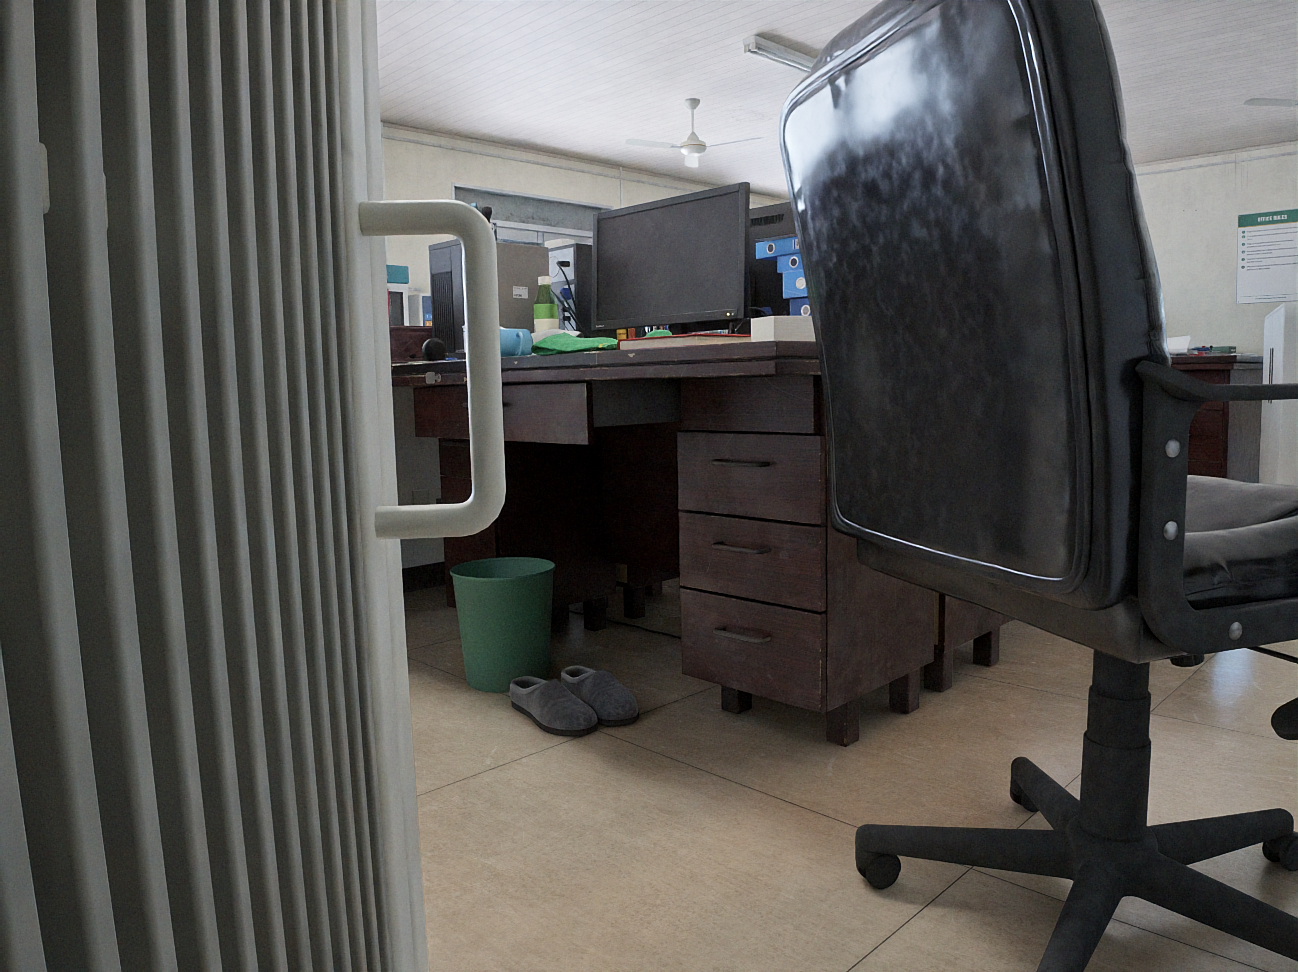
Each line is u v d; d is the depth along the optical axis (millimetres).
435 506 244
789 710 1924
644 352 1496
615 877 1283
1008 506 873
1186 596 797
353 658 215
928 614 1874
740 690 1755
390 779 246
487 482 241
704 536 1784
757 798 1519
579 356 1613
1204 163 8816
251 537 155
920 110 865
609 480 2518
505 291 2408
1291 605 813
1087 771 1111
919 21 832
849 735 1721
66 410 99
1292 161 8270
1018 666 2160
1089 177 719
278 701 159
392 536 242
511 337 1925
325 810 189
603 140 8137
